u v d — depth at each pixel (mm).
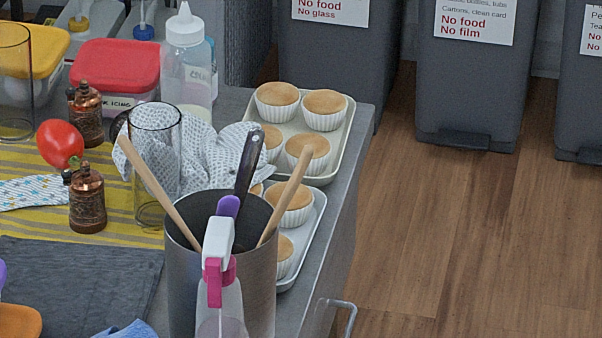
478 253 3613
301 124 2351
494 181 3831
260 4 4109
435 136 3931
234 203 1731
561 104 3809
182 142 2179
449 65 3800
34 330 1879
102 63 2355
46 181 2225
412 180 3828
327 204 2204
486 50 3758
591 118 3803
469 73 3801
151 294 2033
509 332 3403
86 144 2290
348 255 2346
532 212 3737
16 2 4290
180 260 1864
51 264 2063
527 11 3685
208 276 1693
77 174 2103
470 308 3462
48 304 2001
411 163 3883
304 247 2122
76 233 2141
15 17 4316
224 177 2105
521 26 3706
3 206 2173
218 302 1705
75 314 1987
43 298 2009
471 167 3874
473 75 3802
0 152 2285
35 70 2324
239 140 2200
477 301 3481
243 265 1854
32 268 2056
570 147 3859
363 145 2328
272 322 1949
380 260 3586
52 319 1976
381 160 3890
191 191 2157
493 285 3525
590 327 3421
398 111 4060
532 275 3555
